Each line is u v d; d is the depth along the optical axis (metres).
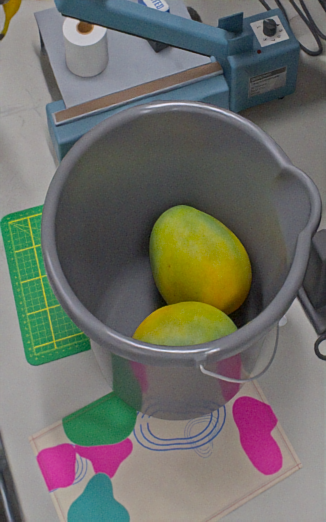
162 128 1.371
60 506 1.301
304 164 1.635
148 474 1.329
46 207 1.255
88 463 1.335
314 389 1.408
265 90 1.670
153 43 1.660
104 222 1.403
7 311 1.464
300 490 1.325
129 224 1.444
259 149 1.336
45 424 1.367
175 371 1.215
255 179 1.366
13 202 1.575
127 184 1.403
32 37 1.779
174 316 1.310
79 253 1.355
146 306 1.465
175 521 1.294
